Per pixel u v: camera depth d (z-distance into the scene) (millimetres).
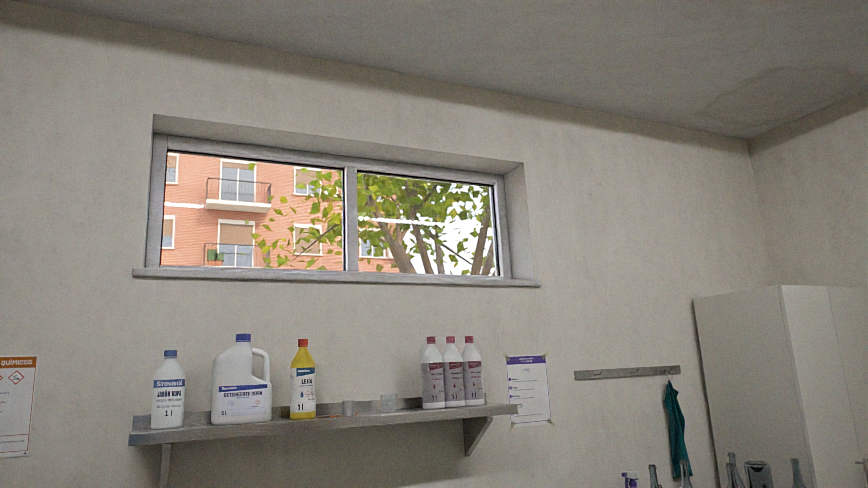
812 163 3152
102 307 1861
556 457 2451
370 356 2205
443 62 2484
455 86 2667
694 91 2858
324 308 2171
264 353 1914
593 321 2700
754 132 3411
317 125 2328
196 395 1920
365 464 2105
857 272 2915
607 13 2193
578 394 2571
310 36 2248
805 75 2746
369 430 2139
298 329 2113
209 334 1980
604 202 2900
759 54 2538
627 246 2899
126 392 1836
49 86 1941
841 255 2990
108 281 1885
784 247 3273
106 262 1895
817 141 3133
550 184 2776
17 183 1837
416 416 1975
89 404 1786
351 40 2288
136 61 2082
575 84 2732
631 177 3021
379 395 2185
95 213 1914
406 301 2320
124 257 1922
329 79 2398
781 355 2521
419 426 2225
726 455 2738
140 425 1819
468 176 2796
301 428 1806
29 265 1801
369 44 2322
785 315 2517
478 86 2707
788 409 2479
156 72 2103
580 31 2303
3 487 1651
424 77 2601
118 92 2031
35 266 1808
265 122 2238
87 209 1907
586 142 2940
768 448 2551
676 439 2705
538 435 2438
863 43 2484
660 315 2889
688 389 2857
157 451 1836
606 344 2702
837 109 3045
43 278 1810
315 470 2027
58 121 1929
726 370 2764
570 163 2862
